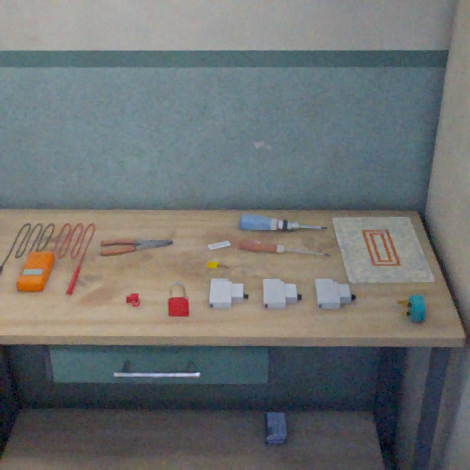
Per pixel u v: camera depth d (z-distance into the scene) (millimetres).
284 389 2148
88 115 1702
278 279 1535
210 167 1768
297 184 1789
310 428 2110
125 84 1661
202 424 2125
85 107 1692
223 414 2159
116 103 1685
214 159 1757
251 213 1808
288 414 2158
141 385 2149
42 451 2042
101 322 1440
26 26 1595
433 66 1627
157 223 1769
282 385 2140
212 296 1484
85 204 1828
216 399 2173
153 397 2173
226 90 1665
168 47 1614
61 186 1802
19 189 1809
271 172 1773
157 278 1569
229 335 1404
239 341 1407
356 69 1634
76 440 2076
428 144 1727
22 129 1723
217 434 2092
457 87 1540
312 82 1651
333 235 1717
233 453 2032
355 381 2127
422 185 1785
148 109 1692
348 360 2085
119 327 1427
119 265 1613
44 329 1423
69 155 1757
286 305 1484
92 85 1663
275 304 1470
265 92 1666
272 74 1643
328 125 1706
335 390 2147
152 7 1569
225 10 1570
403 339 1398
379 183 1784
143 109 1692
